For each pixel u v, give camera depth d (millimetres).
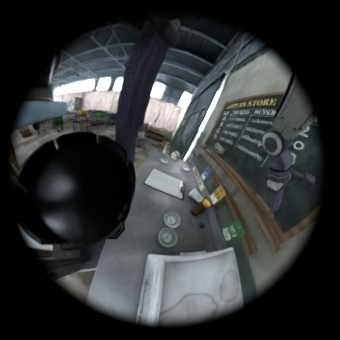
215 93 765
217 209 449
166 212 408
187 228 358
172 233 304
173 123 5284
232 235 220
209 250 256
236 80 382
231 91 500
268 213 112
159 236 269
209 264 98
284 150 52
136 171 1855
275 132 59
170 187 587
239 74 308
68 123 2302
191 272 81
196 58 1217
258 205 164
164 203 455
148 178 574
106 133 2998
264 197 174
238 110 412
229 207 348
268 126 180
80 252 210
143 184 513
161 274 72
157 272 80
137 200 400
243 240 169
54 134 1134
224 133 583
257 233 137
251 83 217
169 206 449
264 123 203
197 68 1755
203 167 831
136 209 355
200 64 1465
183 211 451
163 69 2386
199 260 110
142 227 292
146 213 359
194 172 936
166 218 367
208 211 491
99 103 4072
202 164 871
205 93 1294
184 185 680
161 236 278
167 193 528
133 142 53
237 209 291
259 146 247
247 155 327
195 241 298
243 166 344
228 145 512
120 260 138
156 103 4511
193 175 904
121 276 87
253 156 284
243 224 217
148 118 5146
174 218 383
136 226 284
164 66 2136
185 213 443
